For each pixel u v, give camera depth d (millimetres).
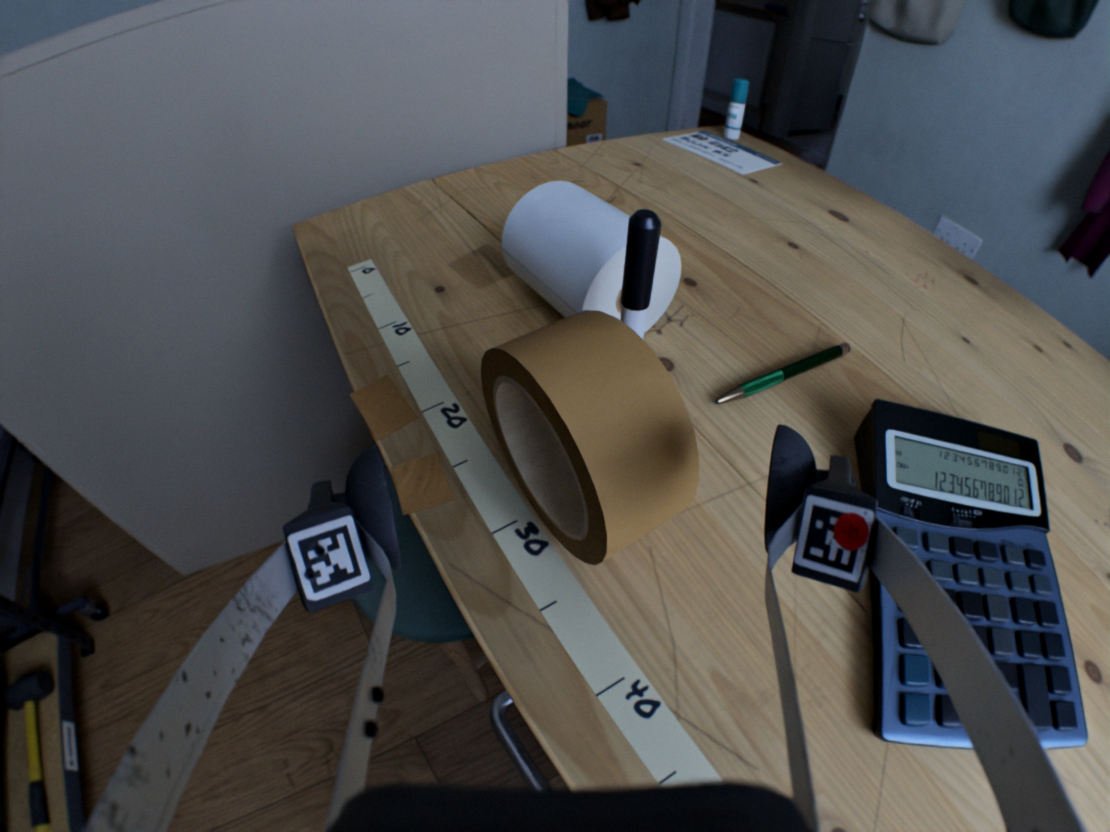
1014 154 920
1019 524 235
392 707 834
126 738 716
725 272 424
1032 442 256
